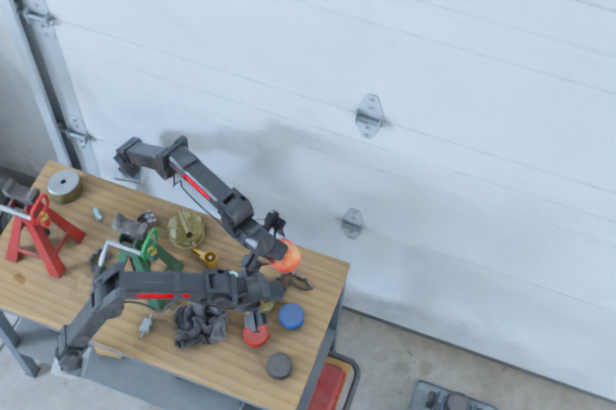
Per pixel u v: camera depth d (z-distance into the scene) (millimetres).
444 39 1822
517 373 2994
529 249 2353
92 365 2706
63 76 2487
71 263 2442
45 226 2263
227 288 2035
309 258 2466
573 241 2249
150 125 2539
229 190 2142
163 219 2522
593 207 2102
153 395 2661
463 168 2162
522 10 1683
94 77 2434
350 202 2488
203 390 2672
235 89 2237
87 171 2929
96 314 1983
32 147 3057
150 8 2091
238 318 2367
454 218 2361
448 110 2002
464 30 1780
